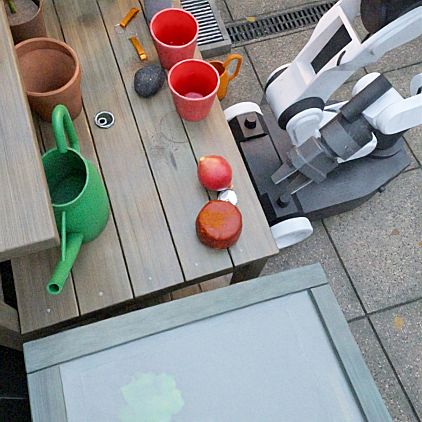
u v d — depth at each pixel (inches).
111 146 38.23
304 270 34.23
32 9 39.38
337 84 49.81
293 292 33.24
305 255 69.28
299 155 36.66
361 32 88.14
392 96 34.48
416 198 74.24
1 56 23.67
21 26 37.76
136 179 37.08
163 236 35.16
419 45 87.33
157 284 33.59
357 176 67.71
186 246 34.92
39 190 20.78
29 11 39.24
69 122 33.25
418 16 41.74
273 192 64.05
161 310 30.14
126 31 43.35
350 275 68.36
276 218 62.86
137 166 37.58
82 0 44.51
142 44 42.84
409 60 85.82
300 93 49.40
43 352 27.37
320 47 49.11
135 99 40.31
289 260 68.81
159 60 42.24
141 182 36.99
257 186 65.24
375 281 68.20
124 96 40.37
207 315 30.76
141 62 42.00
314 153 36.62
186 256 34.59
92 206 31.37
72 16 43.65
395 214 72.89
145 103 40.19
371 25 44.59
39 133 38.39
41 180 21.00
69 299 32.86
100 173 37.16
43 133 38.37
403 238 71.27
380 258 69.72
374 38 43.03
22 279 33.30
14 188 20.75
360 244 70.49
